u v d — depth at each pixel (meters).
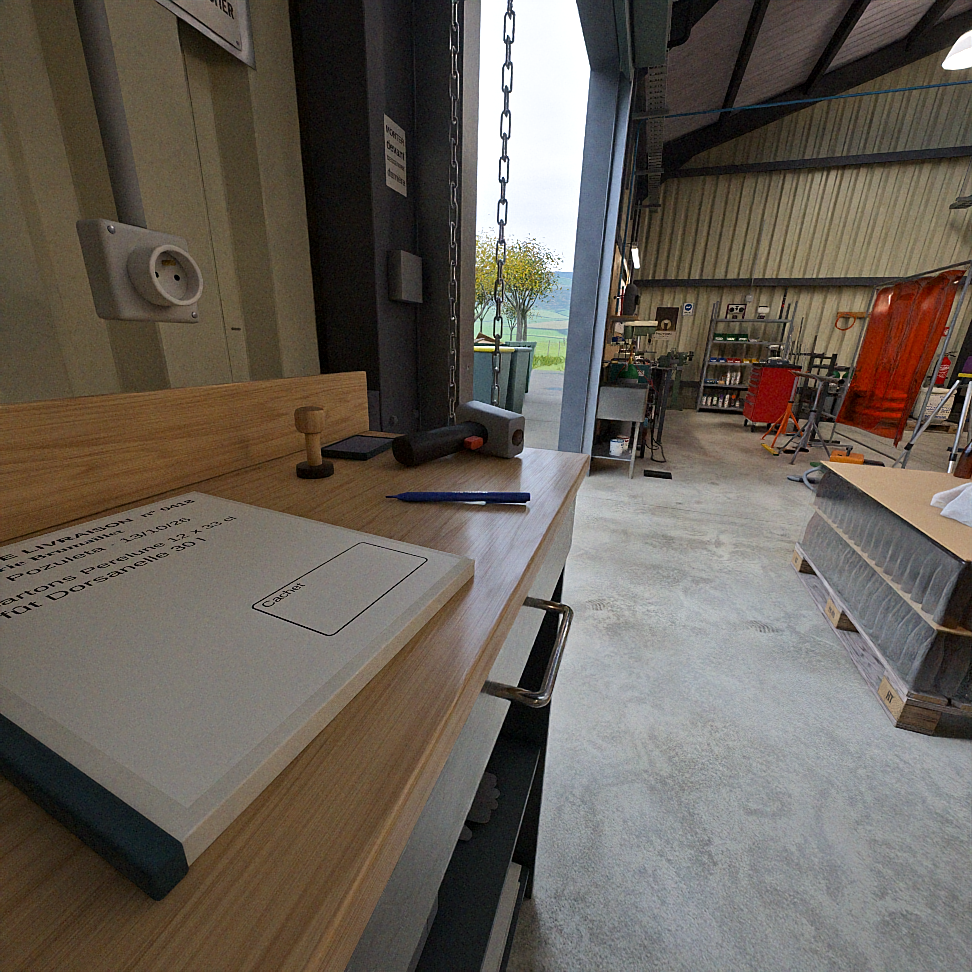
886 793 1.228
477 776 0.300
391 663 0.224
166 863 0.127
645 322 7.540
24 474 0.342
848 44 6.046
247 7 0.600
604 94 3.168
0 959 0.115
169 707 0.179
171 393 0.440
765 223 7.493
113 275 0.359
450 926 0.572
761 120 7.040
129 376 0.554
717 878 1.019
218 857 0.139
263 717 0.175
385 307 0.801
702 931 0.926
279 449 0.584
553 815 1.143
